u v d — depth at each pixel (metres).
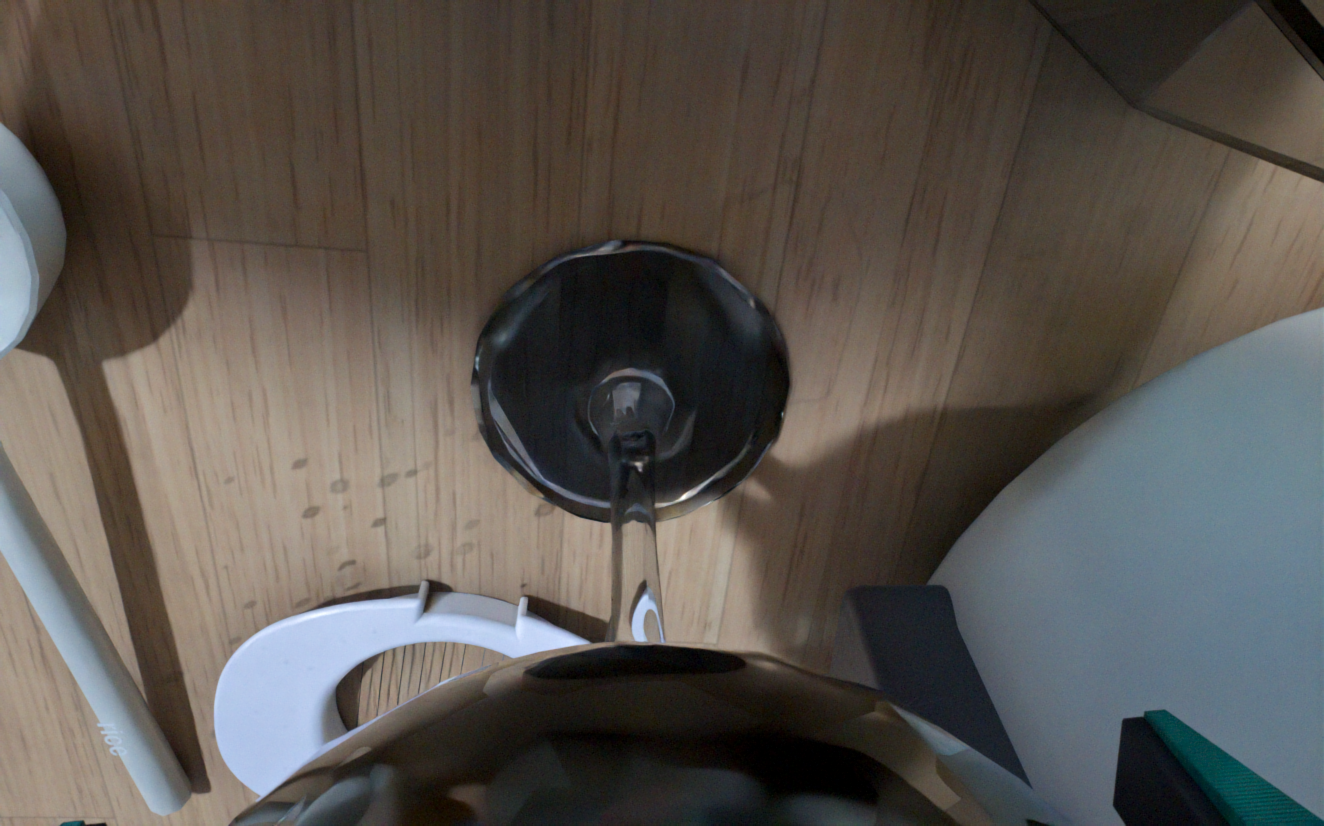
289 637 0.210
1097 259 0.183
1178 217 0.180
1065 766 0.141
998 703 0.161
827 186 0.174
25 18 0.154
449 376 0.192
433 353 0.189
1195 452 0.154
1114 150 0.172
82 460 0.199
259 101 0.162
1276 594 0.129
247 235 0.175
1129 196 0.177
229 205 0.172
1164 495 0.152
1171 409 0.165
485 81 0.162
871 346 0.192
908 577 0.224
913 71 0.164
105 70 0.159
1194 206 0.179
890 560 0.221
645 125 0.167
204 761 0.249
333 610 0.208
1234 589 0.133
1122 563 0.150
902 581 0.225
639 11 0.157
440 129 0.166
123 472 0.201
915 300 0.187
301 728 0.226
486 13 0.156
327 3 0.155
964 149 0.171
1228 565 0.136
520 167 0.170
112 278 0.178
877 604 0.184
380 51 0.159
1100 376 0.197
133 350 0.186
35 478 0.201
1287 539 0.133
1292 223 0.181
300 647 0.212
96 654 0.206
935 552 0.221
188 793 0.247
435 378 0.192
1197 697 0.128
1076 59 0.164
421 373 0.191
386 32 0.157
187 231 0.174
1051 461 0.181
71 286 0.179
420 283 0.181
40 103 0.161
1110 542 0.155
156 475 0.201
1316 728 0.115
